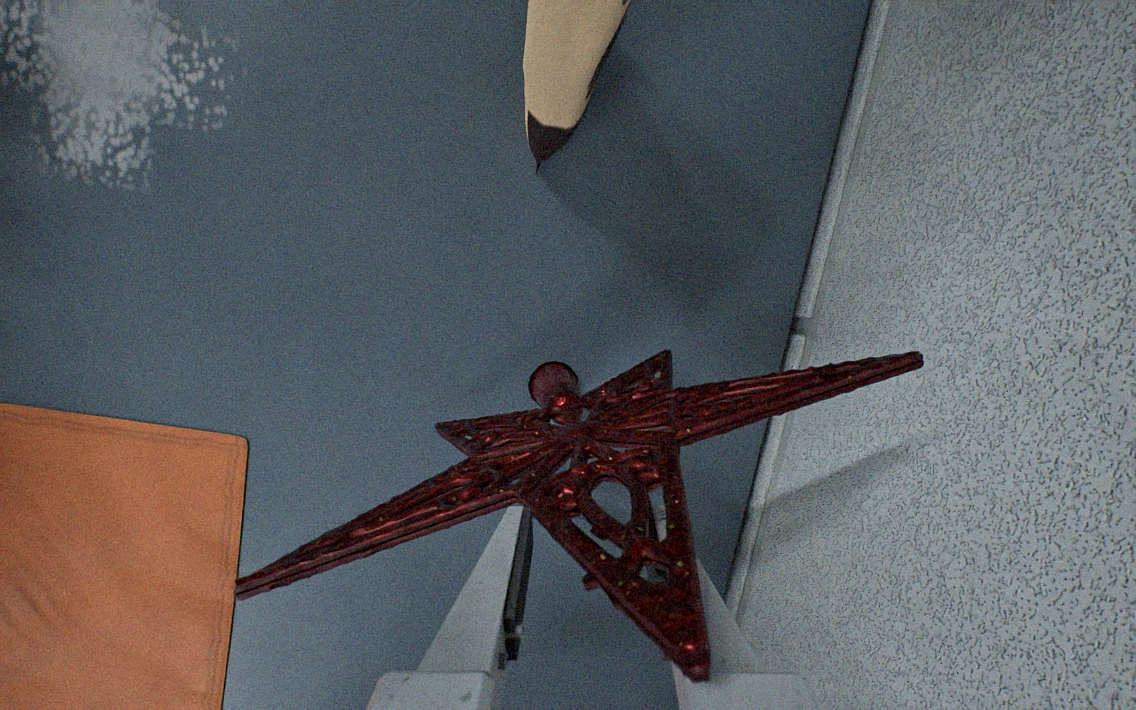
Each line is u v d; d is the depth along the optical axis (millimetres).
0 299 222
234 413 242
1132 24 143
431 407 255
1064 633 134
